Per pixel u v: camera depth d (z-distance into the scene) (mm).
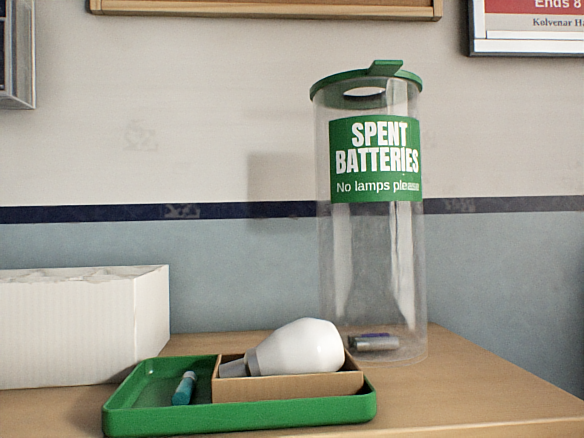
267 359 345
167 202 606
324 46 632
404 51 642
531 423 308
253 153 618
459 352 475
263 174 618
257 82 622
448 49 648
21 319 400
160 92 610
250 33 623
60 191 594
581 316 652
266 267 614
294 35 629
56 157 595
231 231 612
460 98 647
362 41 637
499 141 650
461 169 643
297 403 303
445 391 365
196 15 611
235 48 621
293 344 343
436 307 633
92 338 405
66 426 319
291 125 624
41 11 600
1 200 588
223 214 612
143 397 360
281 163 621
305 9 614
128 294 409
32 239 589
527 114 655
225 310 608
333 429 302
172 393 367
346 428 303
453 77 647
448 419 313
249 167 617
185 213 607
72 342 403
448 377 399
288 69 626
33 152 593
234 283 610
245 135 618
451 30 649
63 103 599
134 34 610
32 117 595
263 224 616
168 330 558
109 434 292
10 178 589
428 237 636
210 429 298
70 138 598
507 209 647
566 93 661
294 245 619
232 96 618
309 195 623
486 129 649
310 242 621
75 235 594
